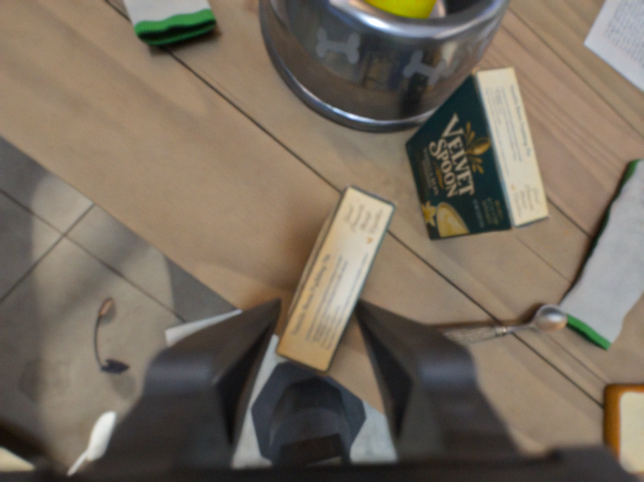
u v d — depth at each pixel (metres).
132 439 0.050
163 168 0.193
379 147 0.221
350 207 0.125
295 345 0.115
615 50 0.264
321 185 0.211
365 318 0.118
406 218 0.221
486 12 0.152
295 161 0.209
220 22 0.206
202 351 0.066
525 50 0.248
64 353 0.812
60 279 0.821
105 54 0.191
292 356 0.115
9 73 0.181
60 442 0.799
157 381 0.061
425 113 0.216
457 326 0.211
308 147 0.211
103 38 0.192
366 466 0.051
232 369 0.098
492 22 0.160
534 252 0.238
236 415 0.085
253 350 0.106
